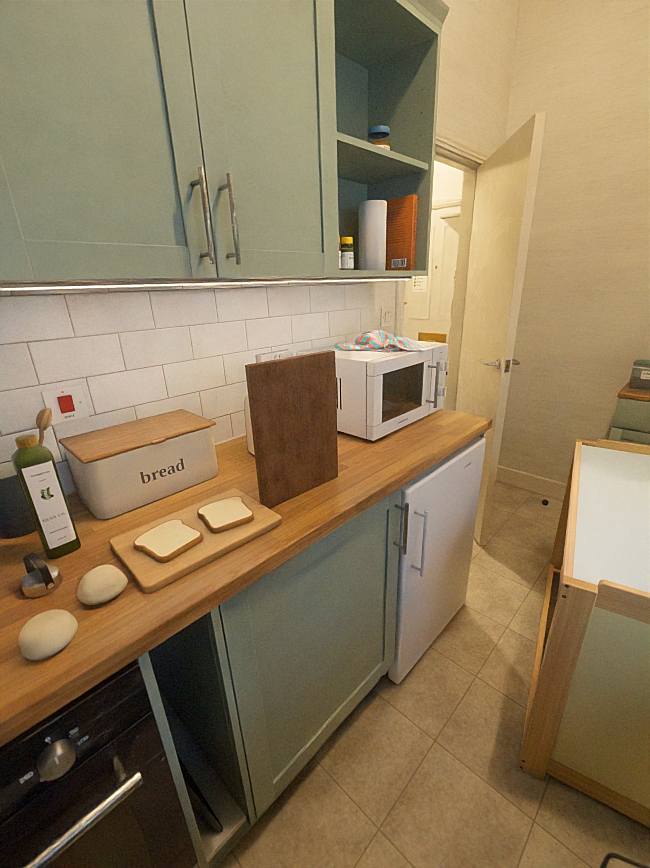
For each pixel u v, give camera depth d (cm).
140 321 105.1
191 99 73.1
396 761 121.6
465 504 147.1
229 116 79.7
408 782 116.3
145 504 94.8
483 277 208.5
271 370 82.3
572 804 110.0
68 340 94.2
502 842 103.0
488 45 193.3
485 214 204.4
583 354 230.5
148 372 109.7
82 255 66.6
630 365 216.4
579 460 154.0
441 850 102.0
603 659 94.8
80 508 94.8
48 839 55.5
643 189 192.8
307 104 92.1
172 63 69.5
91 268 68.0
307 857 101.6
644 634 87.8
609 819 106.6
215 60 74.6
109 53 63.4
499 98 212.2
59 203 63.3
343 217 147.6
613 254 207.9
